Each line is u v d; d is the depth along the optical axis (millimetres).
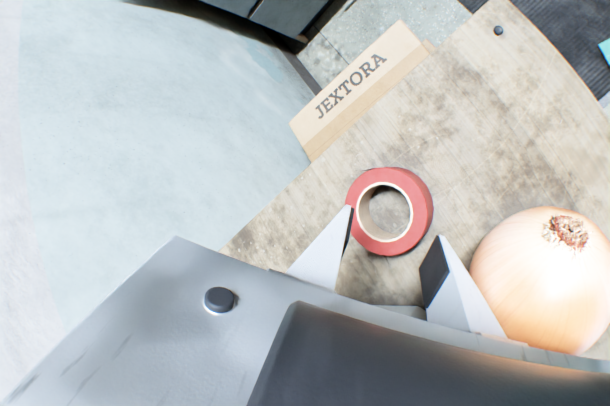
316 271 104
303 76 1022
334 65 1032
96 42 448
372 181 191
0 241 213
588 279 84
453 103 171
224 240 407
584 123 126
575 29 567
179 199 395
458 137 172
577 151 131
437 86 176
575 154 132
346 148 219
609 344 120
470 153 169
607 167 121
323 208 236
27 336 191
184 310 55
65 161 307
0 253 208
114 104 406
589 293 82
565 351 87
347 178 221
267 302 63
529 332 94
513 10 139
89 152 337
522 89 146
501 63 150
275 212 266
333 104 547
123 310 51
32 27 359
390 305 212
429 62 176
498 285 108
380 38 477
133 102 435
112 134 376
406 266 202
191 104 528
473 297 108
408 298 203
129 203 340
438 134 180
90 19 468
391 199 203
